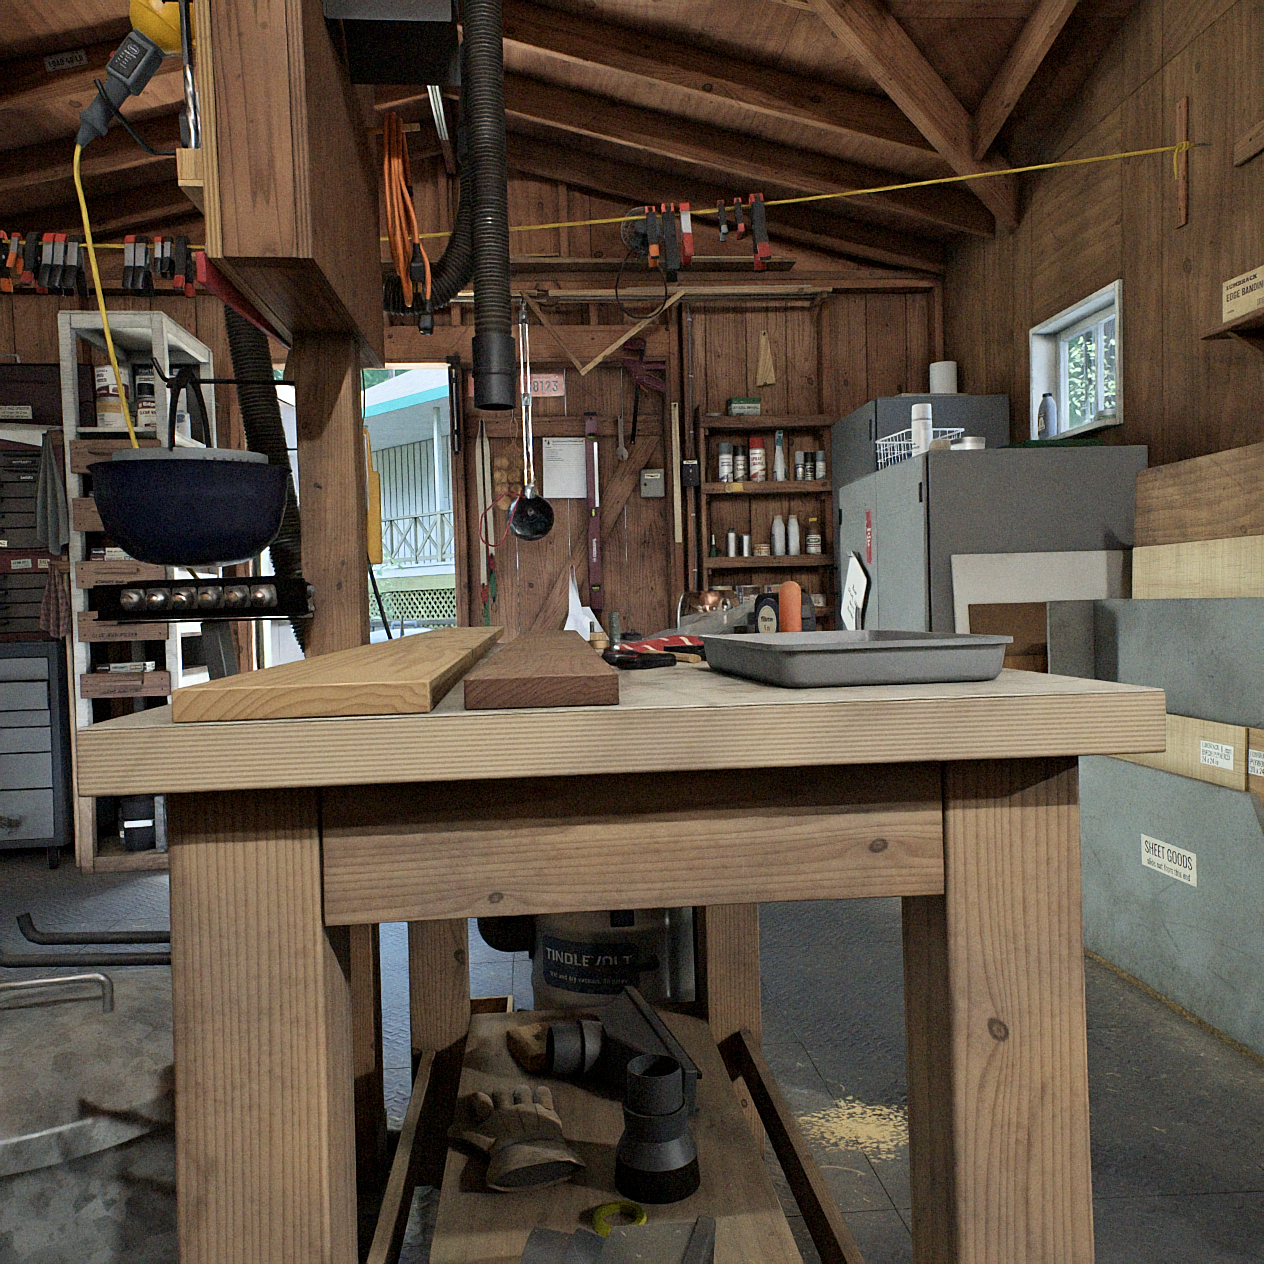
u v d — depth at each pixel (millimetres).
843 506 4006
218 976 627
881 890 658
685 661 1042
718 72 3648
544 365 4724
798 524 4859
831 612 4721
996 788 663
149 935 685
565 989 1886
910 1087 743
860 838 657
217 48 1300
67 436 3847
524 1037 1589
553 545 4804
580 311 4758
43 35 3384
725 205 4672
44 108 3762
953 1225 673
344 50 1604
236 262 1326
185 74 1328
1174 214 3090
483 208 1939
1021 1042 668
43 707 3879
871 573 3693
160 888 3633
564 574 4790
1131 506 3235
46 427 4070
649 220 2886
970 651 705
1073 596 3198
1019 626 3170
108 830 4557
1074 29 3356
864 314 4862
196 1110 628
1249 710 2244
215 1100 629
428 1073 1580
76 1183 907
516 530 4435
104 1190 921
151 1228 953
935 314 4797
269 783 588
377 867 633
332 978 657
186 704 587
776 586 4720
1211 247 2929
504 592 4791
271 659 4716
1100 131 3474
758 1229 1139
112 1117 911
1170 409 3125
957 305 4642
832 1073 2069
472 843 638
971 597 3174
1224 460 2482
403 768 593
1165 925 2363
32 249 2868
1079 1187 672
